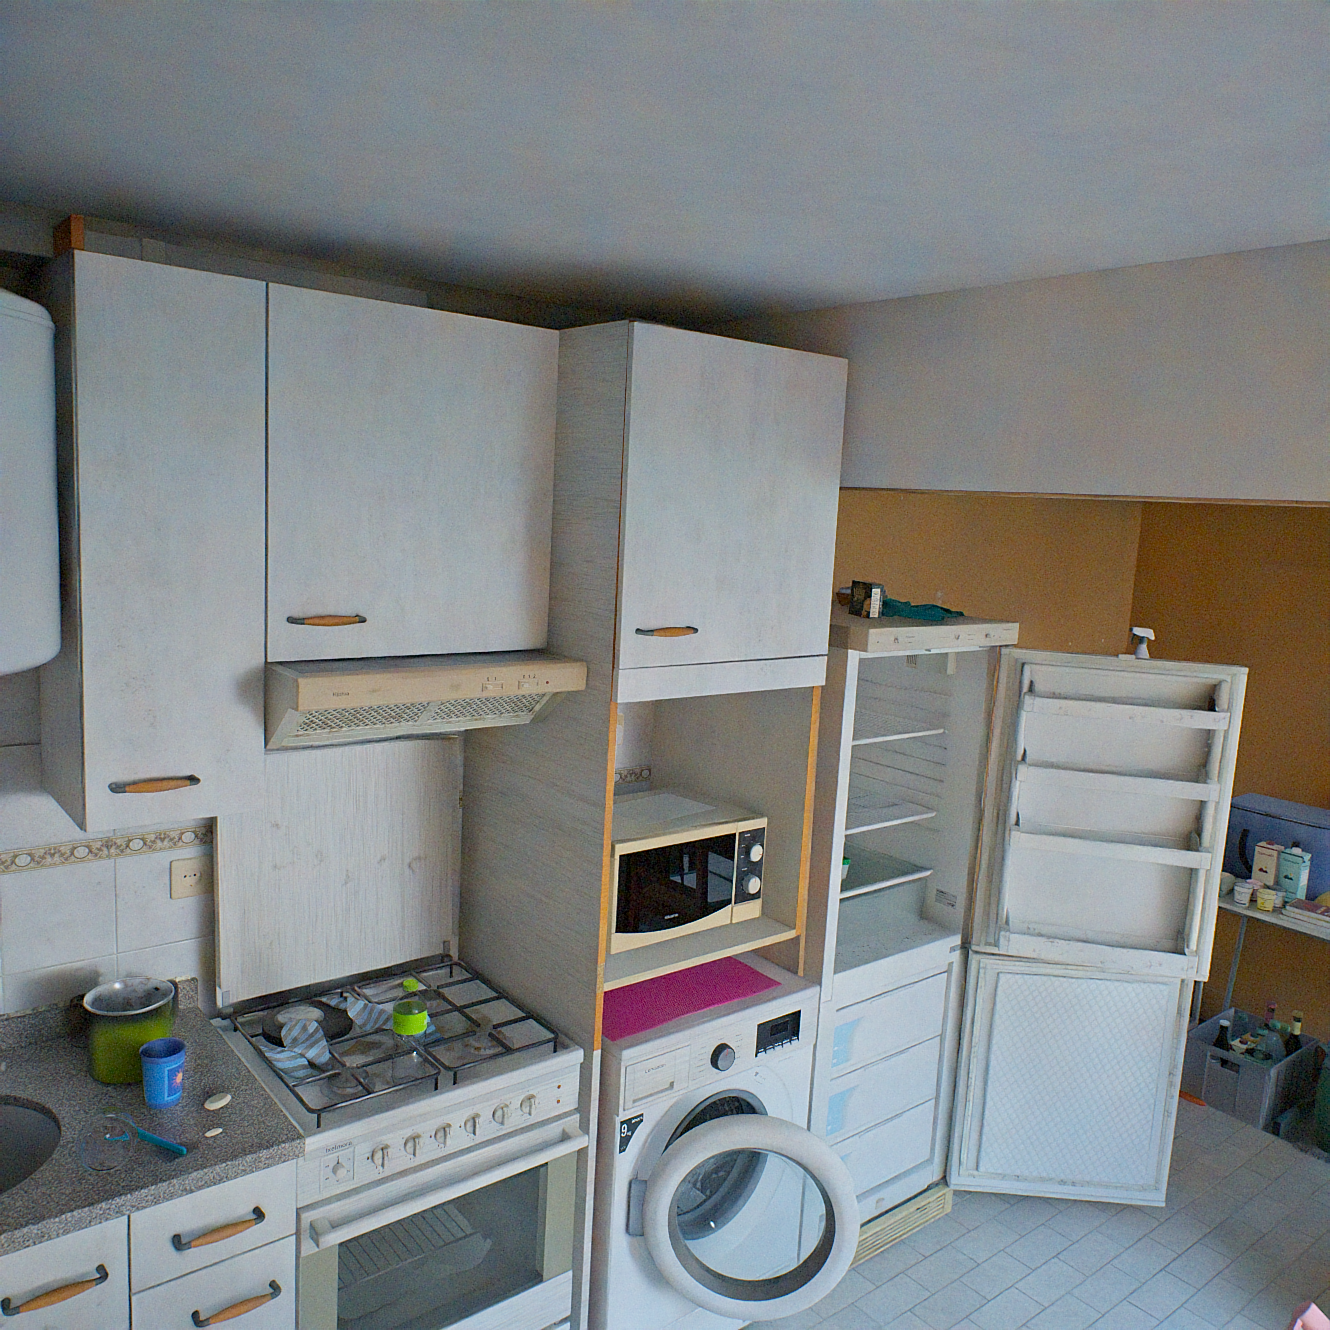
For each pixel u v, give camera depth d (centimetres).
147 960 228.3
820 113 130.0
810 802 266.6
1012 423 217.0
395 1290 224.1
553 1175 230.2
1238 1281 297.7
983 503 383.1
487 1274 237.3
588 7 105.4
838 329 250.2
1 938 210.7
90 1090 199.8
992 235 181.1
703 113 132.1
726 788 282.0
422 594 216.6
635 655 220.1
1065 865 294.1
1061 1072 304.2
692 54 115.0
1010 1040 303.7
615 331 213.3
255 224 201.8
